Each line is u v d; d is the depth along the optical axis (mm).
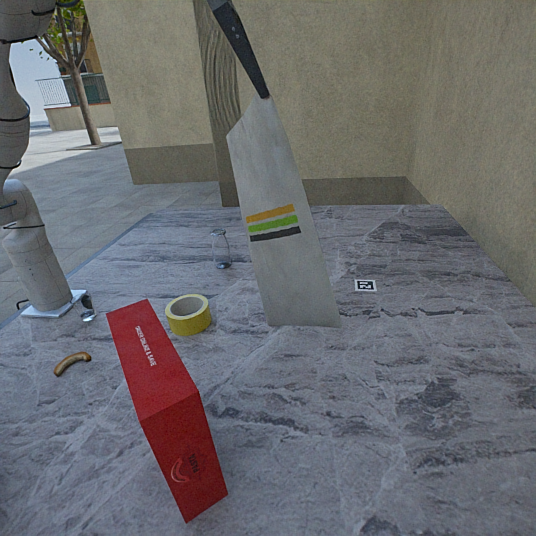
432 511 400
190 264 1032
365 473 446
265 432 511
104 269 1044
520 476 427
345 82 2114
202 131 4528
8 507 434
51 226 3604
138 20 3942
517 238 997
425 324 708
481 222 1228
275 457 475
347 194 2490
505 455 452
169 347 389
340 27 1968
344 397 558
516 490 412
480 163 1232
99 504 432
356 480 439
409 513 400
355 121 2225
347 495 423
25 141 617
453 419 507
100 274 1015
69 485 457
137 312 457
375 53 2013
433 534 379
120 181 5351
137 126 4600
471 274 870
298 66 2102
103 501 436
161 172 4905
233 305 820
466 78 1344
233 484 445
